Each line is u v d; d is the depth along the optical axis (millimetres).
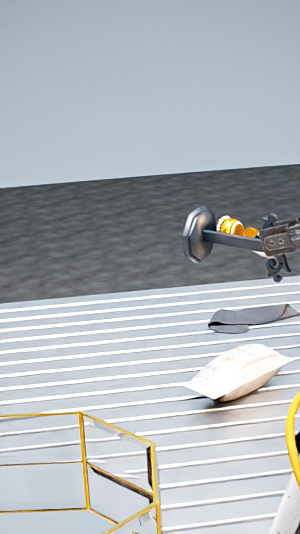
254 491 1189
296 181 6106
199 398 1434
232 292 1815
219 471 1235
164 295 1815
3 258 4922
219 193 5905
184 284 4481
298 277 1876
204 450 1286
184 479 1221
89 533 1110
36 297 4397
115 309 1759
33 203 5854
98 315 1735
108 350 1594
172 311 1740
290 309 1721
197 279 4535
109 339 1635
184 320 1699
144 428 1347
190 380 1481
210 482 1218
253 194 5858
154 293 1825
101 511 1152
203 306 1756
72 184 6235
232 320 1677
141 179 6286
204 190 5981
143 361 1551
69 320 1718
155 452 1133
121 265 4755
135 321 1703
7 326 1703
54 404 1423
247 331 1645
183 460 1264
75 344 1621
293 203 5649
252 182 6118
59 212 5652
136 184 6173
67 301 1804
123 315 1731
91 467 1246
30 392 1462
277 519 776
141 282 4526
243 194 5865
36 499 1180
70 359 1567
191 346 1605
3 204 5861
